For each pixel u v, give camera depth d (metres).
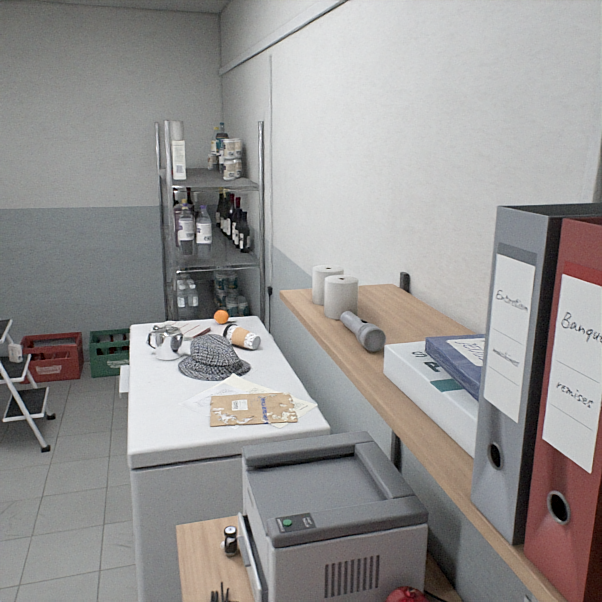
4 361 3.470
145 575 1.845
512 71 1.051
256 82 3.193
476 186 1.180
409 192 1.472
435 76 1.315
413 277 1.477
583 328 0.471
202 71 4.346
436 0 1.295
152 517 1.802
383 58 1.579
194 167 4.498
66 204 4.334
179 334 2.411
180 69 4.305
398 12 1.477
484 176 1.152
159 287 4.656
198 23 4.261
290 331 2.776
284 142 2.674
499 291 0.569
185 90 4.348
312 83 2.208
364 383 0.940
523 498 0.566
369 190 1.725
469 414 0.730
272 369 2.324
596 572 0.490
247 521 1.504
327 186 2.105
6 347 4.476
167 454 1.763
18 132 4.142
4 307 4.402
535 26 0.987
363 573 1.247
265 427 1.873
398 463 1.637
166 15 4.197
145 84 4.271
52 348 4.227
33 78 4.085
